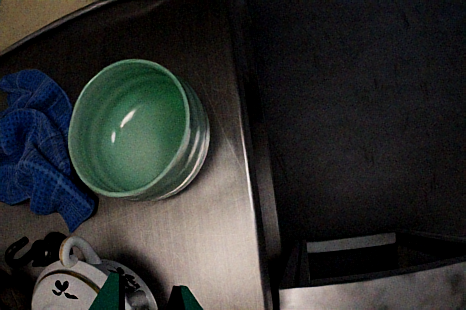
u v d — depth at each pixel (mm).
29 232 356
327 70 1228
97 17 380
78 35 382
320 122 1206
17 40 405
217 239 311
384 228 1107
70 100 368
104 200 340
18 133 342
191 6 354
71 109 362
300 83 1241
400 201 1109
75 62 376
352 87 1201
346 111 1193
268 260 978
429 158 1107
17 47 399
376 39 1207
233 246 308
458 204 1058
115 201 337
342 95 1204
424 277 362
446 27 1153
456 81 1119
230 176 318
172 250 318
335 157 1178
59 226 347
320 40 1251
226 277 305
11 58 407
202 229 315
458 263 354
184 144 249
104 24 376
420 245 734
